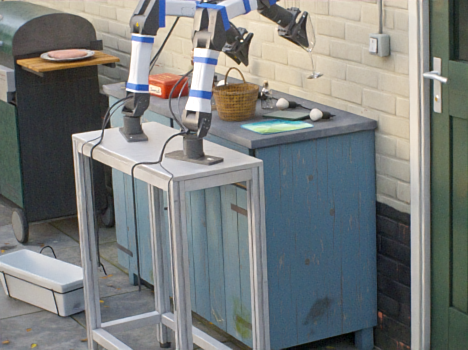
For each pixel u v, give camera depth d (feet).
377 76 15.133
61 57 19.488
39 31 19.956
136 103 14.903
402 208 15.112
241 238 15.170
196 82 13.779
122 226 18.235
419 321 15.177
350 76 15.619
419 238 14.927
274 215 14.931
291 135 14.760
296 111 15.865
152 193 15.811
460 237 14.524
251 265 14.038
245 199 14.933
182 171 13.447
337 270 15.489
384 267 15.628
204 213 15.912
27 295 17.942
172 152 14.098
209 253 15.967
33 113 20.195
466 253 14.472
